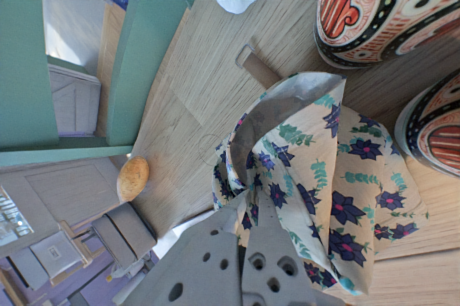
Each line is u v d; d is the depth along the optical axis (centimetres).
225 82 13.3
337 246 6.1
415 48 5.9
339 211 6.7
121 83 18.2
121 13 103.4
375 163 6.7
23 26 10.7
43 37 11.8
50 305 82.8
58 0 131.5
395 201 9.4
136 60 17.1
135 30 14.5
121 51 15.8
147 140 21.7
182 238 5.7
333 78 6.4
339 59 7.7
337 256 5.9
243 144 12.4
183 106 16.5
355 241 6.0
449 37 7.1
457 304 10.3
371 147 7.1
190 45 13.8
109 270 118.4
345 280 5.4
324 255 6.2
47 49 170.4
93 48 130.4
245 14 10.9
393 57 6.5
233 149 12.6
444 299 10.6
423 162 7.5
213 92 14.2
